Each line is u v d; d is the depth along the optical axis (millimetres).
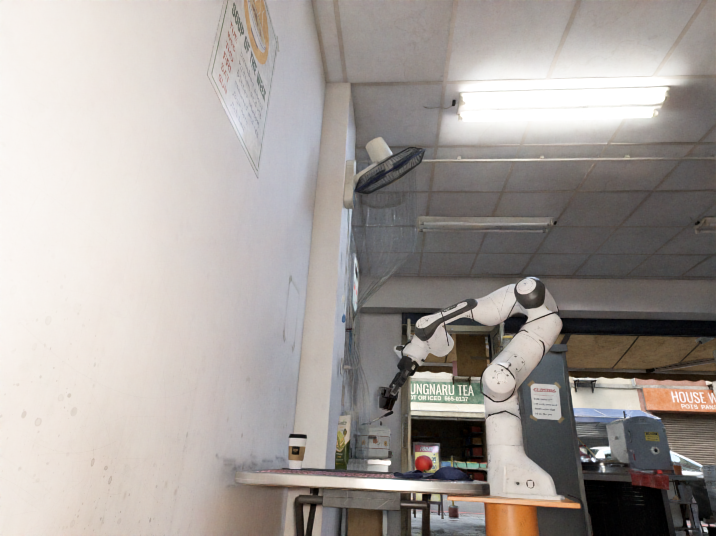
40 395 556
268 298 1550
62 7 586
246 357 1326
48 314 567
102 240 670
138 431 769
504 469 1324
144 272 783
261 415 1481
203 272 1023
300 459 1507
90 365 646
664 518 2838
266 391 1537
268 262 1545
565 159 3286
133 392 753
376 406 5199
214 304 1087
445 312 1692
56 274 580
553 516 2542
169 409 875
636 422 5833
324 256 2289
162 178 840
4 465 505
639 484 2907
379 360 5408
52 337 574
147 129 788
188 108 942
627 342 7238
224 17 1127
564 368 2855
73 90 607
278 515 1714
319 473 1222
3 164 500
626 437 5756
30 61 535
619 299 5254
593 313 5313
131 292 745
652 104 2740
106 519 686
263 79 1461
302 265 2110
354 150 3045
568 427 2720
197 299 994
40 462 557
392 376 5322
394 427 5094
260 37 1424
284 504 1806
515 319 5546
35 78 543
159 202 830
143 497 787
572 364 7927
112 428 698
